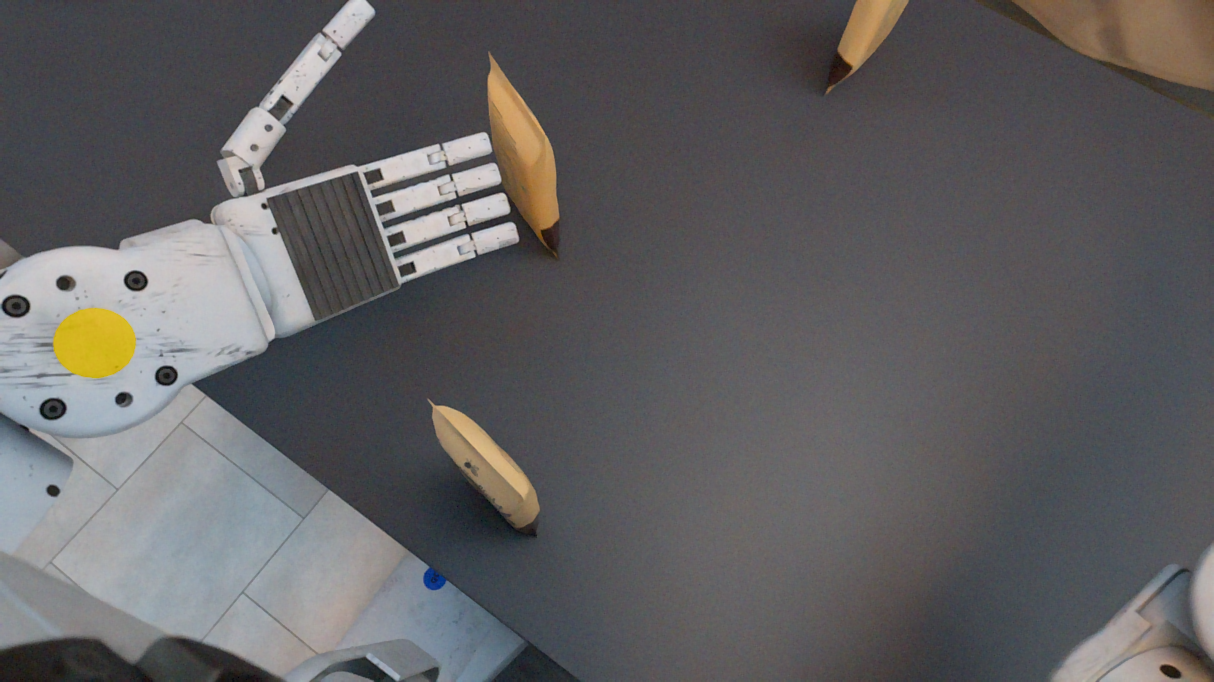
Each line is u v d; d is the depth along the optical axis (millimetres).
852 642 563
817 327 649
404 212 492
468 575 575
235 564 1355
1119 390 634
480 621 973
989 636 566
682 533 588
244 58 735
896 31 759
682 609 569
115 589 1338
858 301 658
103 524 1376
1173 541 592
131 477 1405
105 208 677
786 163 705
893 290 662
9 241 664
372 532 1378
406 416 616
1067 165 708
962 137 717
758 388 629
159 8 754
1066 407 628
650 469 605
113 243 665
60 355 329
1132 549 589
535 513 531
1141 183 703
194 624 1320
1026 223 687
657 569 578
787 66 743
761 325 649
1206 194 700
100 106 714
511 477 441
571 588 573
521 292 656
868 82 738
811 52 749
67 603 128
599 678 552
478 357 635
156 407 355
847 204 691
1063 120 726
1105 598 577
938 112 727
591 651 558
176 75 727
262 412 616
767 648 560
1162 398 632
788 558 583
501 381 628
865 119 723
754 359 638
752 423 619
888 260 672
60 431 331
